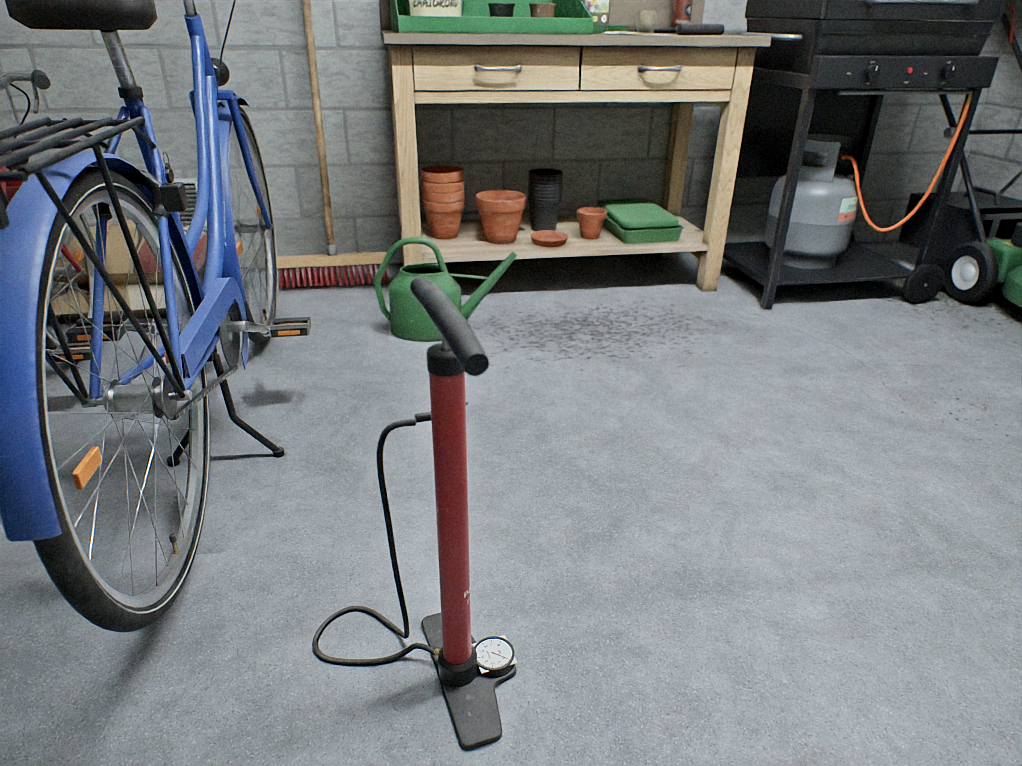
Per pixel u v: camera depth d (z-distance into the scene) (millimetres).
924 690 1051
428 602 1197
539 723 994
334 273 2560
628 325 2294
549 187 2532
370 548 1317
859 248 2764
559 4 2370
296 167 2596
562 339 2187
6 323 717
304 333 1659
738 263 2592
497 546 1326
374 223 2743
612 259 2923
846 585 1245
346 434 1675
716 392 1887
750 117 2583
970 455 1626
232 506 1425
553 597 1211
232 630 1138
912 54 2118
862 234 3161
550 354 2088
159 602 1053
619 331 2249
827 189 2388
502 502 1447
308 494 1464
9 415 709
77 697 1023
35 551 1299
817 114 2624
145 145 1187
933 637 1142
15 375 711
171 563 1161
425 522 1387
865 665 1091
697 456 1609
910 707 1025
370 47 2453
